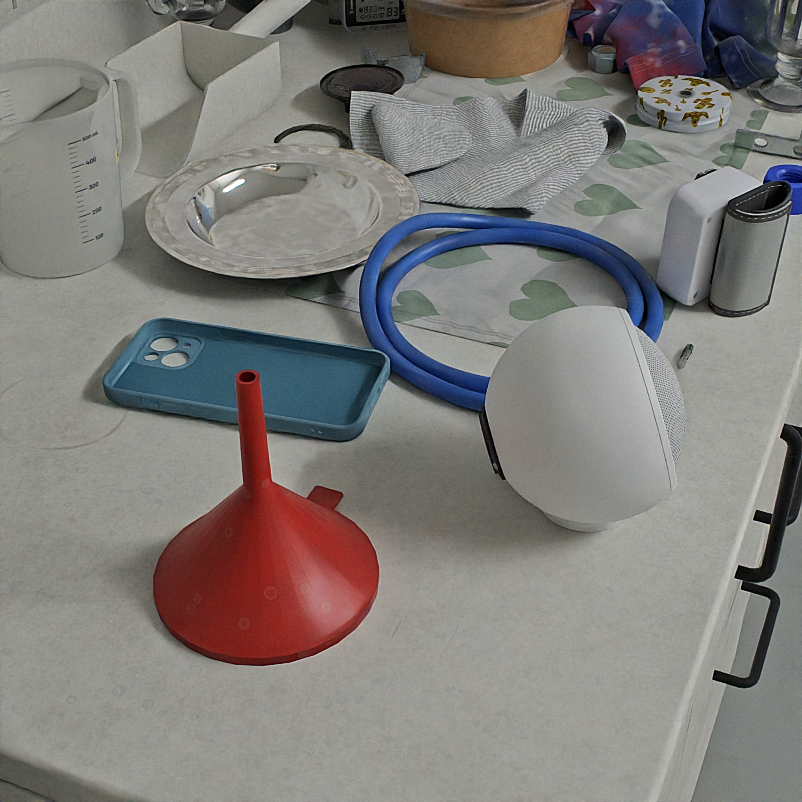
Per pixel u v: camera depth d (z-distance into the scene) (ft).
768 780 5.176
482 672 1.881
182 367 2.465
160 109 3.346
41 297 2.682
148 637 1.940
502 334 2.556
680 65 3.431
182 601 1.938
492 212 2.940
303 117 3.346
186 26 3.364
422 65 3.470
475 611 1.976
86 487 2.210
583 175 3.074
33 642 1.934
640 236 2.850
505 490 2.194
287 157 3.021
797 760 5.251
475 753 1.768
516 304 2.640
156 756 1.769
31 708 1.836
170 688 1.863
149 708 1.834
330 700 1.843
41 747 1.783
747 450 2.272
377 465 2.249
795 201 2.902
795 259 2.773
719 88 3.324
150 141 3.231
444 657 1.904
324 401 2.380
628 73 3.492
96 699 1.848
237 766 1.755
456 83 3.494
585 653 1.907
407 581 2.027
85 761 1.764
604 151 3.153
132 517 2.150
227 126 3.168
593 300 2.649
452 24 3.428
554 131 3.073
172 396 2.393
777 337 2.544
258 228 2.881
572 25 3.734
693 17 3.533
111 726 1.810
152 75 3.328
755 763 5.241
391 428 2.330
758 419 2.340
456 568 2.049
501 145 3.144
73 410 2.380
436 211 2.946
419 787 1.726
